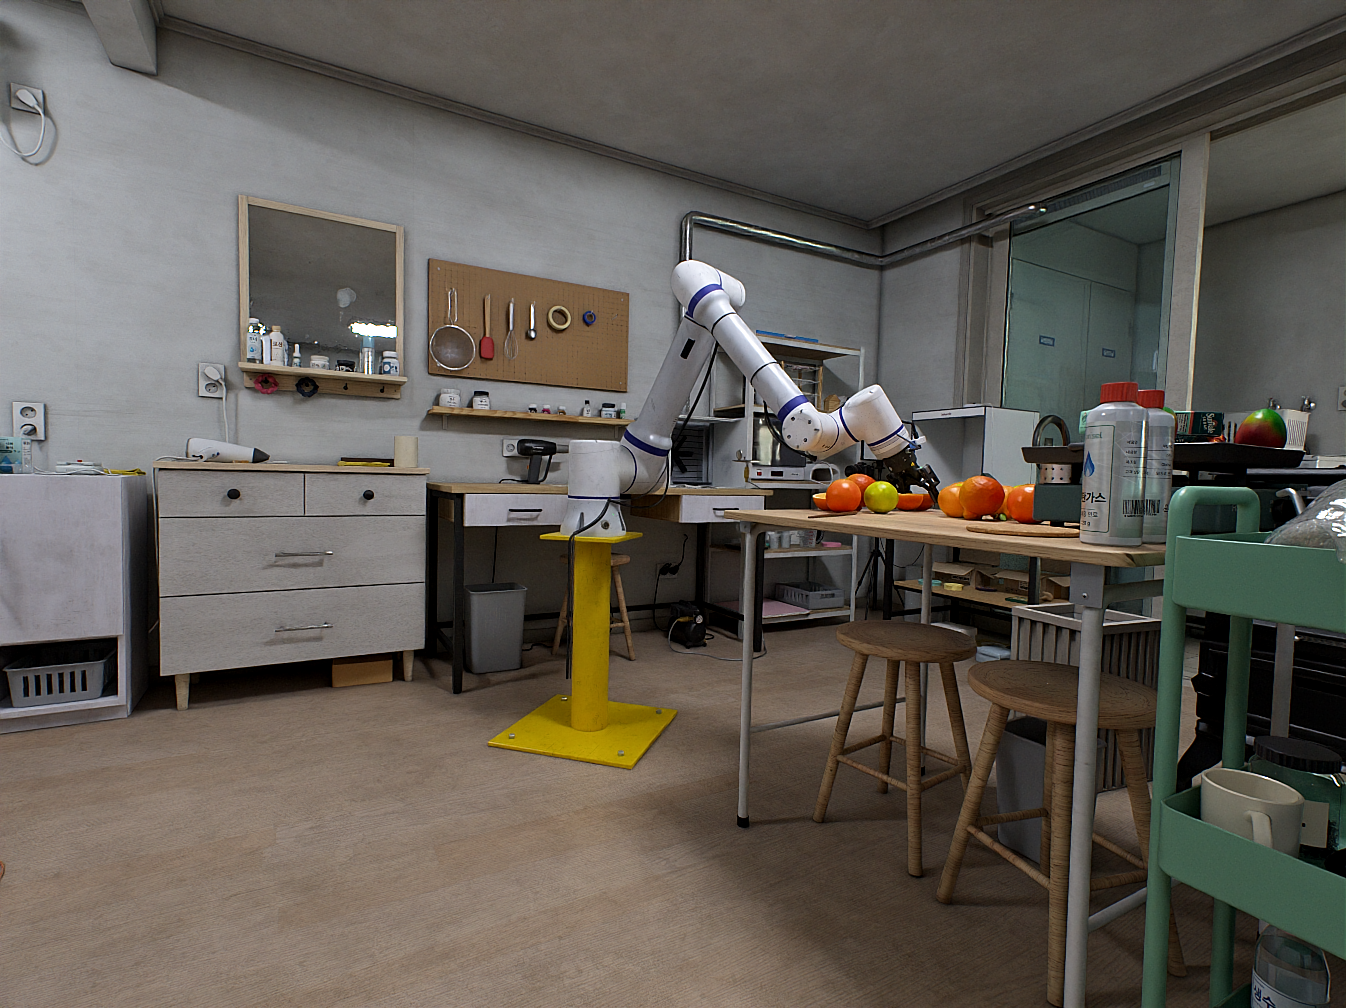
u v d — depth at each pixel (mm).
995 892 1290
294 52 2470
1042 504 1167
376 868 1317
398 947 1103
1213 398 3884
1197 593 689
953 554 3491
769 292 3631
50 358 2210
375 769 1744
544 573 3085
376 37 2368
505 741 1911
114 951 1086
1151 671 1772
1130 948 1149
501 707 2218
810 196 3591
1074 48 2340
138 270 2308
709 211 3416
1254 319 3722
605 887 1272
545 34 2324
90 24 2218
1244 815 691
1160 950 759
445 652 2866
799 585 3792
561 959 1083
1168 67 2438
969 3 2130
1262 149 3014
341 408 2635
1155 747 761
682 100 2706
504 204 2904
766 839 1453
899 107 2722
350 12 2244
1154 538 902
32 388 2193
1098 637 836
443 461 2836
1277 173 3240
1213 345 3885
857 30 2265
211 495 2097
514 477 2991
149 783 1647
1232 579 664
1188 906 1269
